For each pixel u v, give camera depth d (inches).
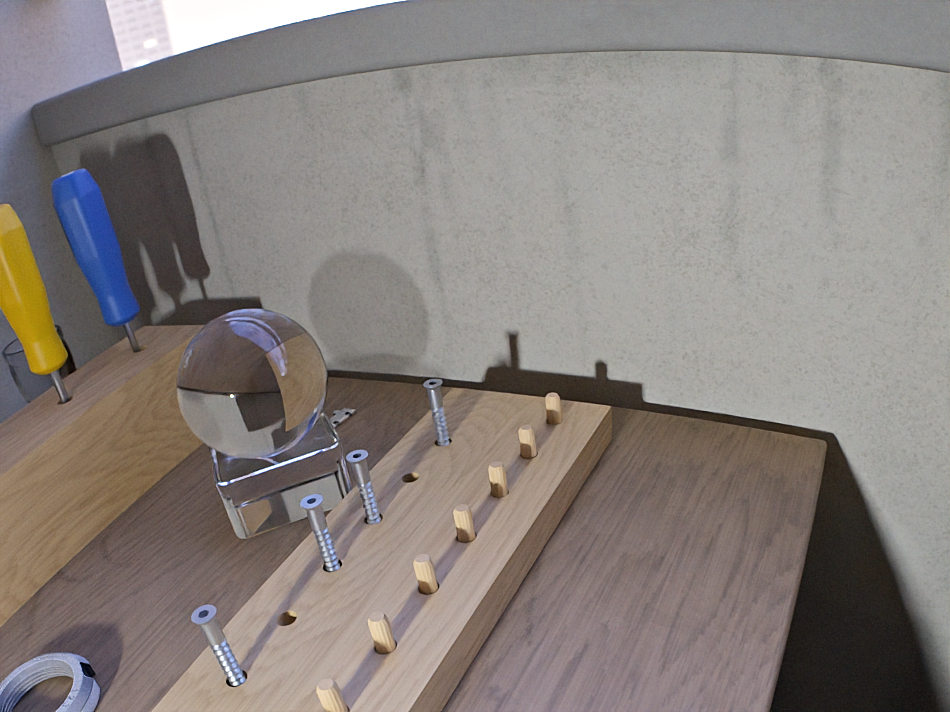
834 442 17.13
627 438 16.98
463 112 14.97
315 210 18.23
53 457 14.92
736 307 15.88
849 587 19.79
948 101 10.91
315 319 20.87
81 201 14.41
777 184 13.57
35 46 17.37
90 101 17.32
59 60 18.36
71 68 18.88
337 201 17.81
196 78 15.89
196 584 14.77
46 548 15.31
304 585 13.00
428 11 13.06
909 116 11.46
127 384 16.30
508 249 17.11
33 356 14.86
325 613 12.42
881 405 15.94
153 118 17.67
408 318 19.65
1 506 13.96
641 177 14.63
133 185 19.62
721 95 12.71
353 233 18.35
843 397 16.24
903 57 10.42
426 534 13.67
